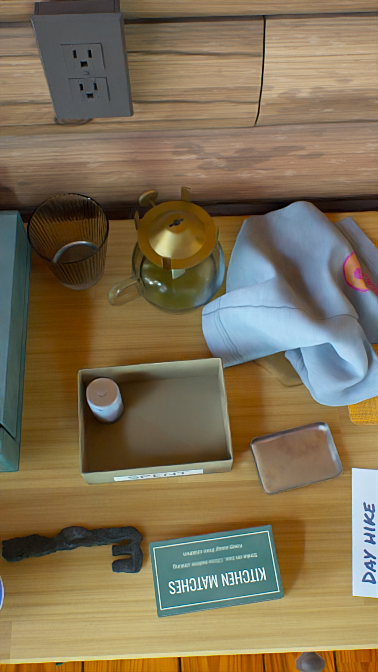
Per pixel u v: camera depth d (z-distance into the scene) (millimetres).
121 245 846
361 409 763
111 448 746
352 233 846
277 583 661
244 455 745
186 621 681
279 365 785
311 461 742
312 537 712
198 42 652
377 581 693
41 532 715
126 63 622
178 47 654
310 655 755
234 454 746
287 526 716
